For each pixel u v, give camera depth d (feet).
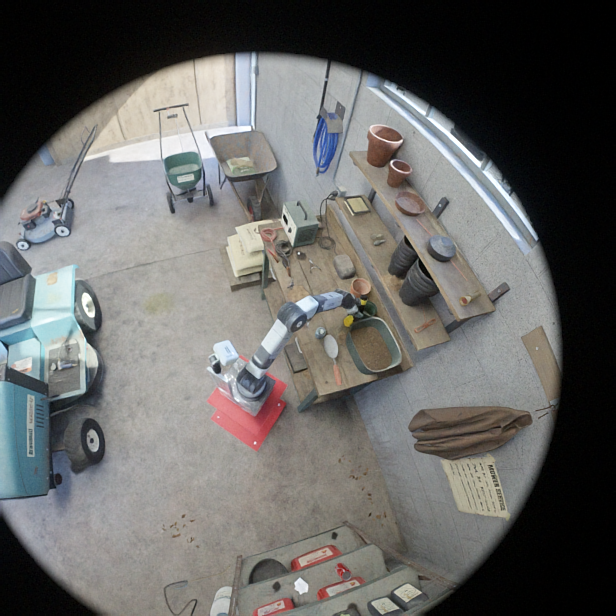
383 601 3.119
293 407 7.533
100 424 7.195
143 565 5.971
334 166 5.529
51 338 6.554
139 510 6.448
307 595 4.312
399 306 3.837
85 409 7.328
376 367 4.786
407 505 5.938
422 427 4.884
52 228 9.320
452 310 2.853
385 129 3.432
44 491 5.154
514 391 2.865
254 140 9.361
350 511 6.586
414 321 3.754
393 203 3.402
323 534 6.100
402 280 4.014
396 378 5.408
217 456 7.007
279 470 6.923
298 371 7.174
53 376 6.362
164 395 7.555
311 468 6.960
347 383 4.826
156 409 7.405
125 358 7.924
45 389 6.115
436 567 4.947
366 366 4.531
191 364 7.914
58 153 10.910
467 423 3.449
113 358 7.913
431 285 3.242
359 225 4.409
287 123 7.091
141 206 10.297
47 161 11.466
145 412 7.365
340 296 3.925
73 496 6.470
